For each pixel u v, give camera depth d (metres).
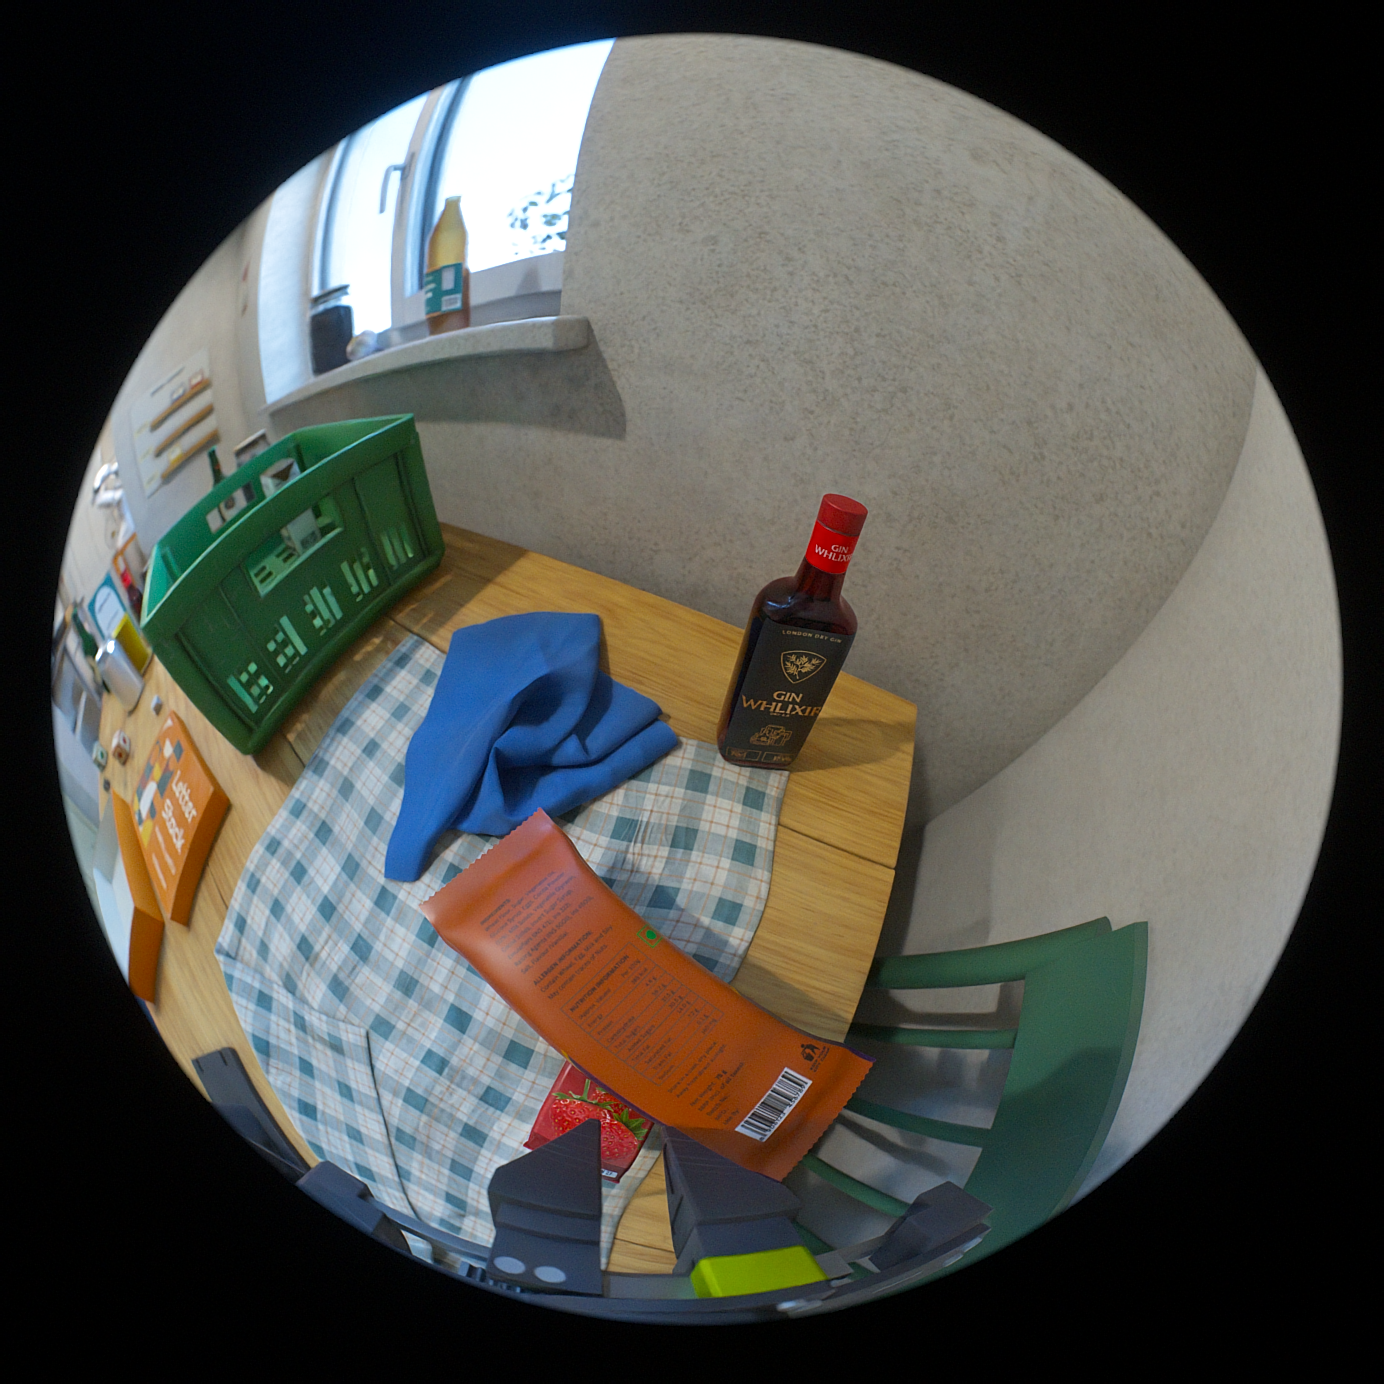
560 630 0.313
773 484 0.280
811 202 0.111
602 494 0.350
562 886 0.141
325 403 0.384
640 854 0.221
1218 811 0.071
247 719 0.178
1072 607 0.220
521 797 0.224
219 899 0.110
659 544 0.366
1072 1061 0.057
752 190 0.115
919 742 0.395
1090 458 0.146
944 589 0.274
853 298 0.158
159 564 0.125
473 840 0.208
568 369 0.265
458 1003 0.145
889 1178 0.107
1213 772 0.085
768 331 0.197
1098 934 0.096
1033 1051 0.084
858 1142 0.178
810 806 0.254
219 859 0.129
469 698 0.270
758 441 0.260
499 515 0.424
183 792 0.125
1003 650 0.279
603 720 0.267
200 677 0.125
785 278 0.163
